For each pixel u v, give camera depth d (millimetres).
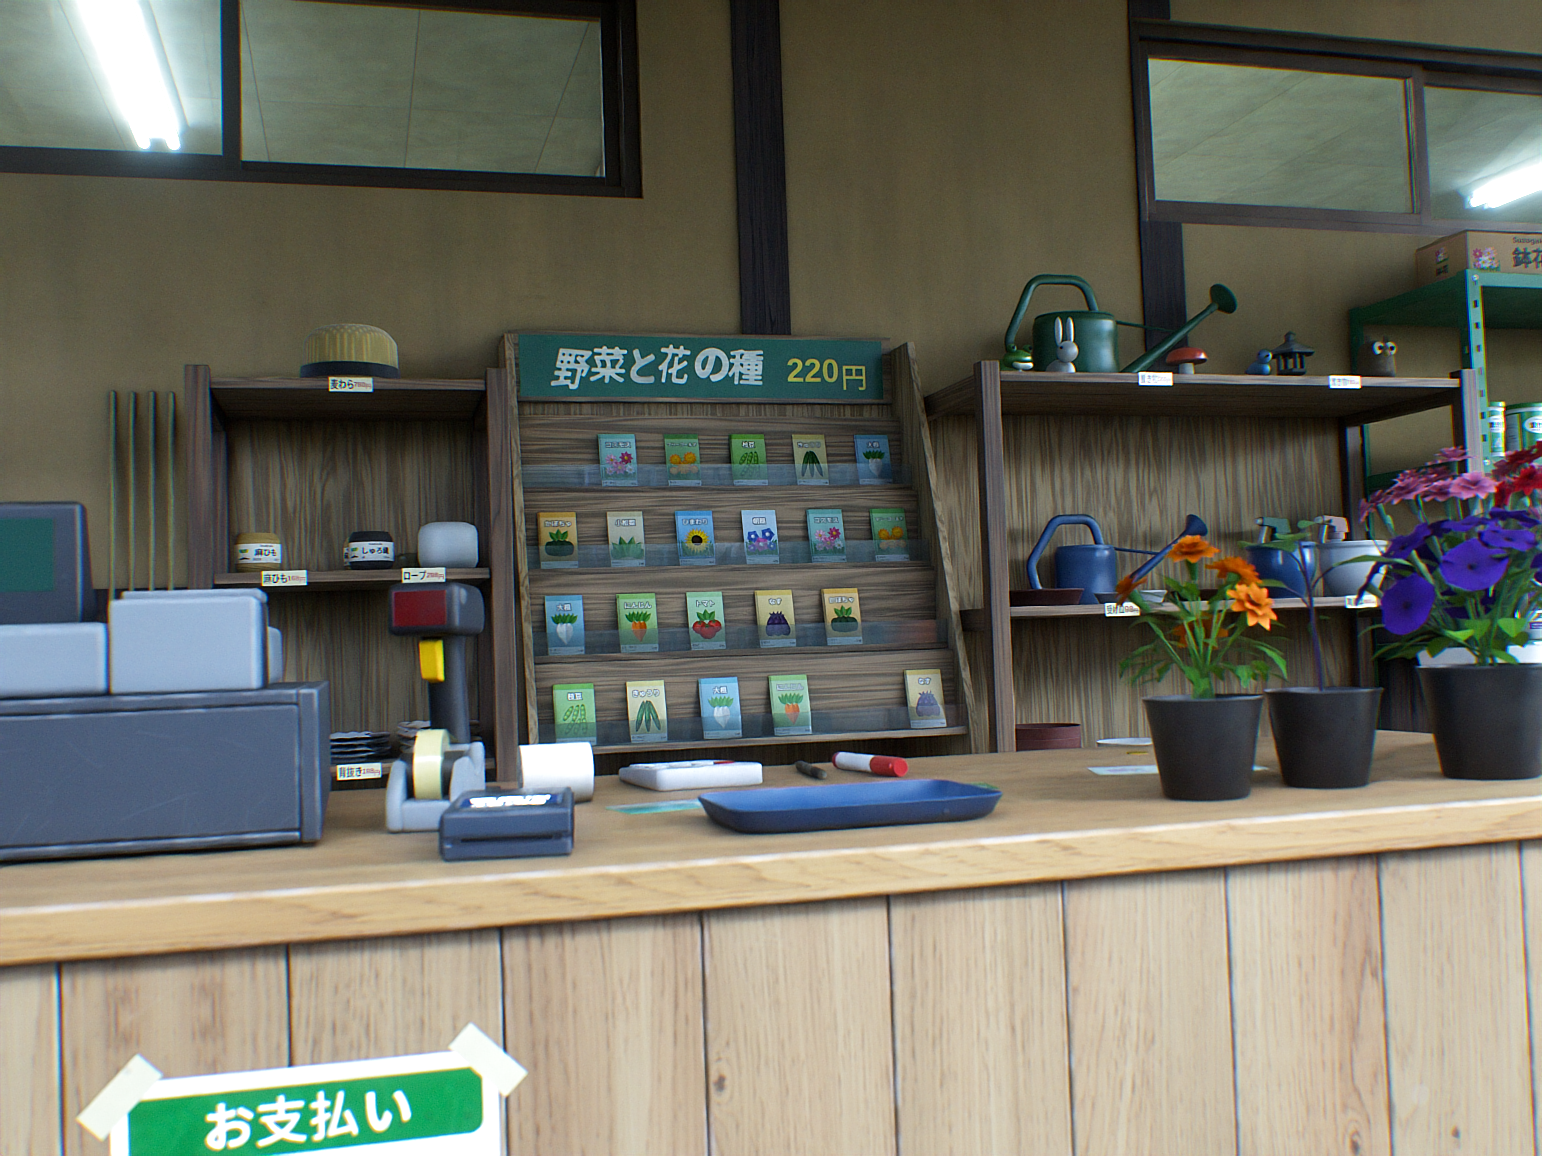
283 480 3046
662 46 3323
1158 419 3579
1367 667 3658
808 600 3084
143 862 984
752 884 917
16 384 2936
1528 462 1370
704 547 3095
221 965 846
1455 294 3437
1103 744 3164
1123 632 3522
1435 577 1497
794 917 935
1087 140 3587
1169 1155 993
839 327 3394
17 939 809
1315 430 3692
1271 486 3650
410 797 1144
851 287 3407
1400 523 3757
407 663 3090
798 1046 931
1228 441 3626
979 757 1604
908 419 3288
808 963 936
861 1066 941
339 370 2806
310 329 3090
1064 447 3510
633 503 3086
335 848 1025
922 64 3485
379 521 3092
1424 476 1509
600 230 3262
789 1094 928
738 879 915
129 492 2949
